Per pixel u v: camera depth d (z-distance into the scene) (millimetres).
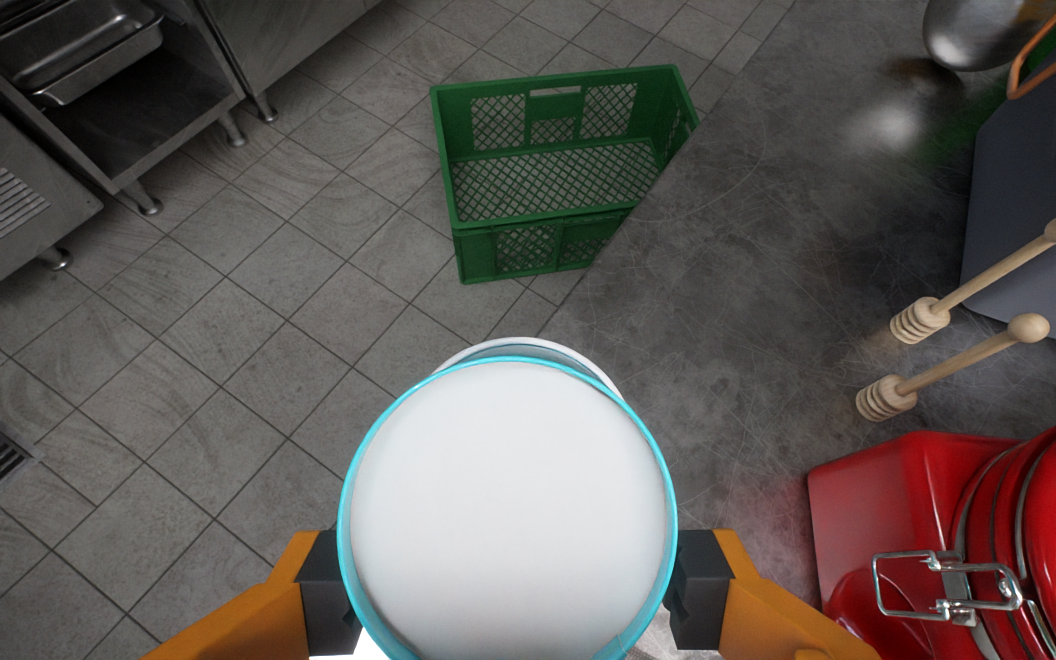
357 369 1253
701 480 298
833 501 267
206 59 1278
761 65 432
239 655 91
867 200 384
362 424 1203
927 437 219
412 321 1309
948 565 184
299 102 1559
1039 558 165
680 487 296
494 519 104
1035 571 165
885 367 332
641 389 317
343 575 95
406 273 1359
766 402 318
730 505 293
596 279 344
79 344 1235
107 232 1353
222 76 1300
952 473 211
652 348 327
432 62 1656
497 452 105
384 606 102
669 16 1810
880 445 240
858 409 319
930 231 376
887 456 231
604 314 334
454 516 104
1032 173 325
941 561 191
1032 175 325
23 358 1215
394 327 1300
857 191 387
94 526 1089
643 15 1803
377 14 1724
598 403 107
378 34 1689
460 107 1349
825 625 93
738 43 1779
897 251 368
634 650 262
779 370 327
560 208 1468
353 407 1217
